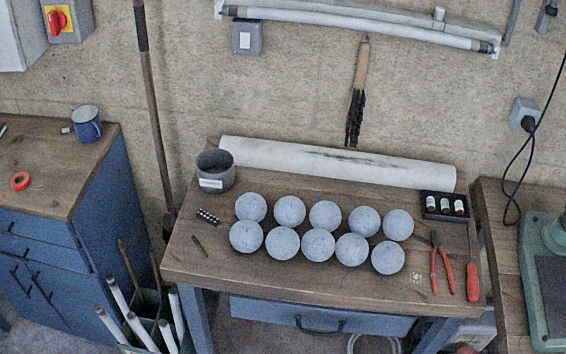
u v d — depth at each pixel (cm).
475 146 114.3
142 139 131.2
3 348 160.2
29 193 106.2
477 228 125.5
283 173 117.4
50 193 106.6
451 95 104.7
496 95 101.9
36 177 110.3
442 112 108.8
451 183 112.6
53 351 163.3
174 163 136.4
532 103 98.9
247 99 115.7
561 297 86.3
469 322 141.3
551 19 84.0
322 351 149.9
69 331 161.3
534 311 85.0
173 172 139.3
